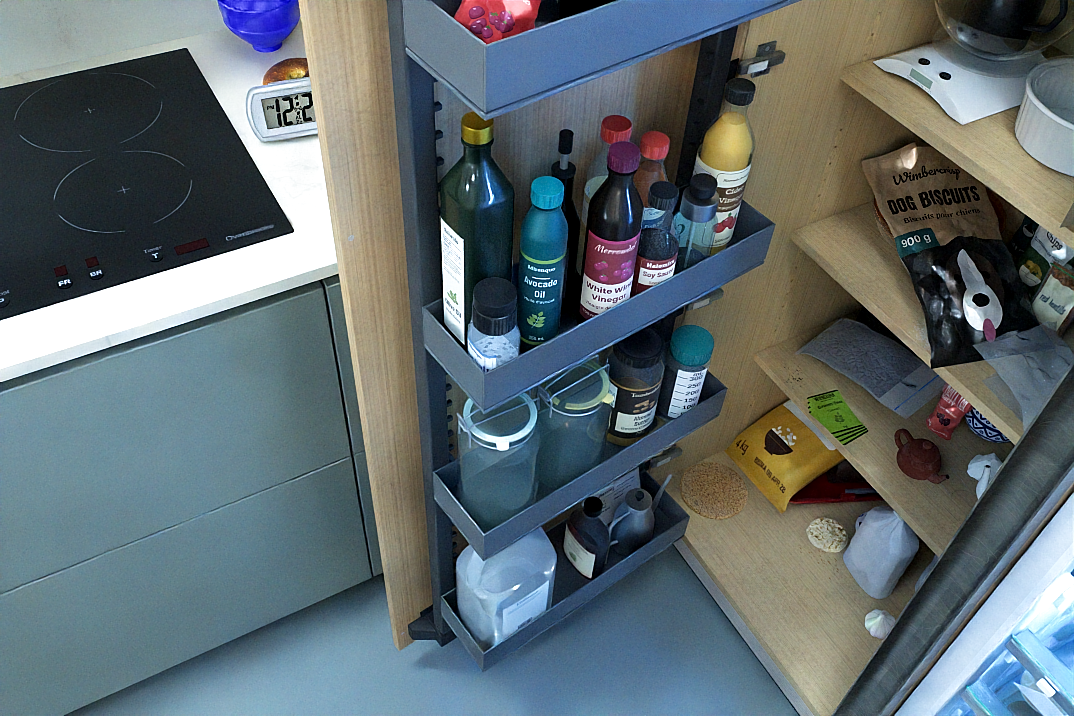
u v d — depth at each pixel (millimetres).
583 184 1219
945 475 1588
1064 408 1035
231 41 1600
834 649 1760
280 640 1862
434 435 1269
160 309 1173
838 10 1295
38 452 1226
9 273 1199
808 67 1344
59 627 1481
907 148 1528
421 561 1585
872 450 1683
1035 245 1466
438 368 1180
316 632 1876
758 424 2002
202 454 1379
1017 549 1164
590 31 796
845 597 1833
